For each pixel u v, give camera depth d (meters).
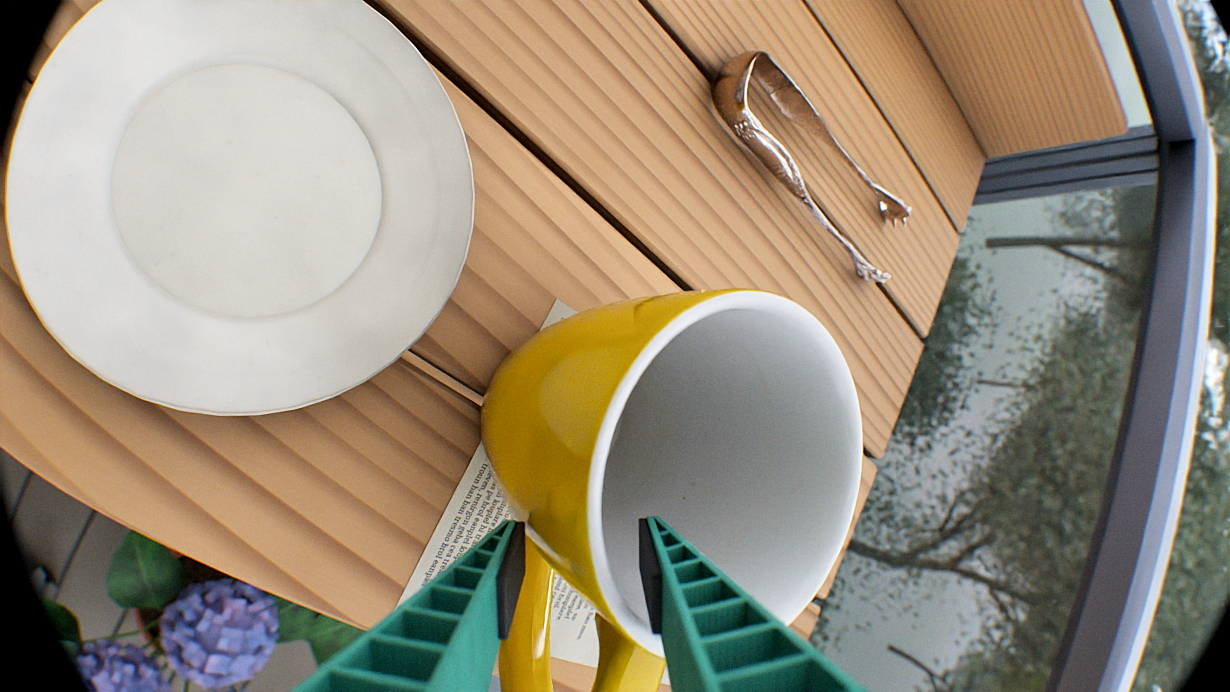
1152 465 0.262
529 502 0.132
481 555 0.115
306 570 0.174
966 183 0.402
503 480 0.151
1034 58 0.331
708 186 0.264
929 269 0.372
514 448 0.141
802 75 0.299
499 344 0.209
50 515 0.605
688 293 0.135
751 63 0.245
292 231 0.166
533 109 0.215
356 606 0.182
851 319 0.325
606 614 0.114
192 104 0.149
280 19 0.156
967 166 0.403
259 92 0.159
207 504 0.158
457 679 0.074
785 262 0.294
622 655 0.124
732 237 0.273
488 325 0.207
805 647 0.075
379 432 0.186
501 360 0.210
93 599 0.630
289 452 0.171
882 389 0.344
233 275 0.157
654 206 0.247
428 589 0.096
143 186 0.143
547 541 0.127
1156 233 0.326
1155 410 0.274
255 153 0.159
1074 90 0.334
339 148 0.172
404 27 0.190
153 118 0.144
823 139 0.299
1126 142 0.381
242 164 0.157
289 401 0.156
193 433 0.156
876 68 0.338
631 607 0.134
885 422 0.347
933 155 0.375
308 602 0.174
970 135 0.406
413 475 0.193
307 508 0.174
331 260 0.172
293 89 0.164
